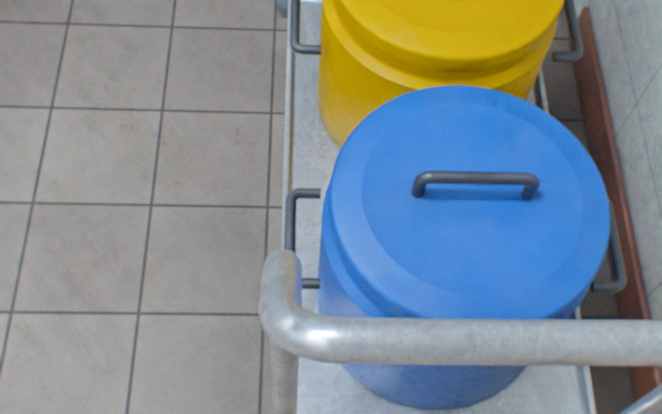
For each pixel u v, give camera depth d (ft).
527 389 3.645
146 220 4.619
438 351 1.429
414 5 3.326
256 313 4.393
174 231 4.597
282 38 5.307
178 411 4.118
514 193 2.928
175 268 4.489
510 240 2.836
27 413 4.068
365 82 3.541
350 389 3.596
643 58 4.330
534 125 3.078
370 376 3.417
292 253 1.729
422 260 2.779
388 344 1.423
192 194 4.716
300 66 4.431
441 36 3.263
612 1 4.778
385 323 1.443
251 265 4.526
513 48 3.285
